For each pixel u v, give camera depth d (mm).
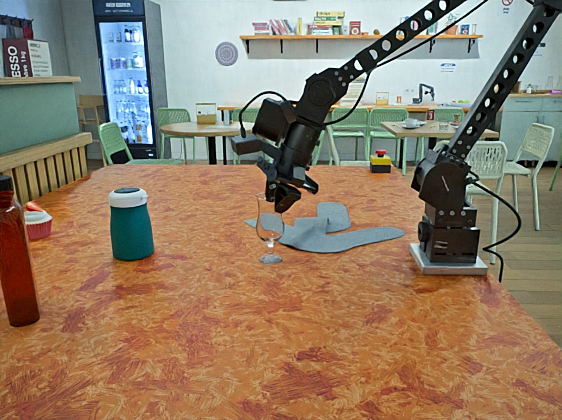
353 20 5614
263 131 802
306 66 5795
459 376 544
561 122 5448
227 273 825
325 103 767
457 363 568
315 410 489
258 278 805
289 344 609
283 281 793
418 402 501
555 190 4563
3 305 711
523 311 692
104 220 1123
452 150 794
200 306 708
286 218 1137
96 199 1310
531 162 5679
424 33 5433
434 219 805
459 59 5698
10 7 4732
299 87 5874
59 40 5682
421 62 5726
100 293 750
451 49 5667
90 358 579
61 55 5733
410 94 5845
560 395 511
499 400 504
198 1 5620
